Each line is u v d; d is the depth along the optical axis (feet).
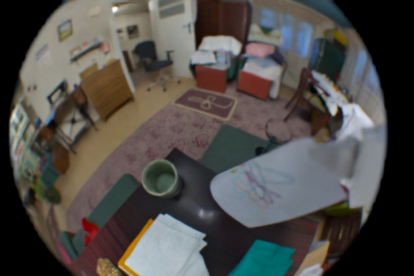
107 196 1.208
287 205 0.290
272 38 4.055
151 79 7.458
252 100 5.006
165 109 4.724
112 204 1.128
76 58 2.077
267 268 0.257
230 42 4.698
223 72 4.547
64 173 2.387
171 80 6.916
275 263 0.270
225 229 0.616
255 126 3.868
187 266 0.378
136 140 3.664
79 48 1.744
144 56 5.133
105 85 3.579
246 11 3.532
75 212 1.490
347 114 0.743
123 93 4.642
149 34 9.555
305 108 4.789
